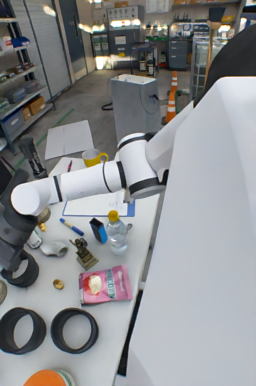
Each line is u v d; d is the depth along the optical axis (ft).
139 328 0.216
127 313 1.809
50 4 10.791
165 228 0.310
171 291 0.214
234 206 0.206
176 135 0.518
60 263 2.255
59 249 2.221
